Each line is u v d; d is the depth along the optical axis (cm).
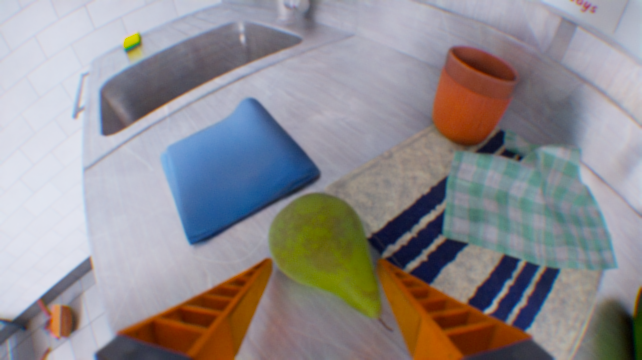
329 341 14.4
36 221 67.3
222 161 24.0
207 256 18.4
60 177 70.4
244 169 22.9
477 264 16.5
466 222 18.6
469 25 27.7
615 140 17.5
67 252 86.5
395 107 29.4
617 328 10.1
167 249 18.7
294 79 34.2
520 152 22.5
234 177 22.5
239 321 9.2
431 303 9.3
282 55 40.0
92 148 28.0
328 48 41.1
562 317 12.4
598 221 16.8
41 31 39.9
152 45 55.9
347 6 42.6
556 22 18.5
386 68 36.0
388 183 21.8
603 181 20.8
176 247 18.8
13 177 52.6
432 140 25.1
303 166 22.3
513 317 13.5
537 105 25.8
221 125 27.1
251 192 21.1
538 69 23.1
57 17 41.7
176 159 24.2
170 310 7.8
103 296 15.6
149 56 48.9
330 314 15.6
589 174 21.8
